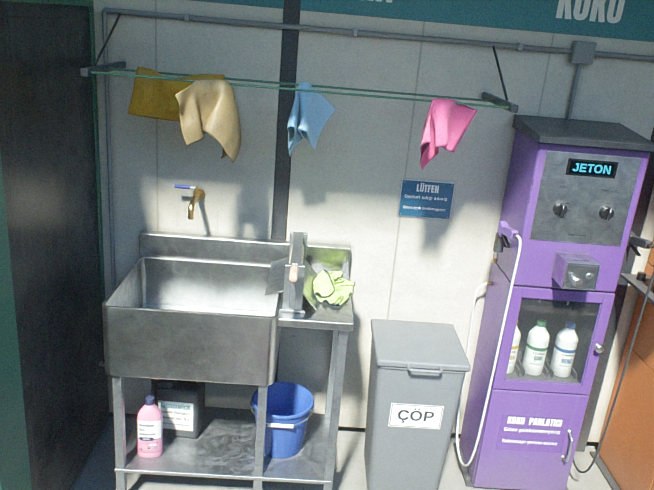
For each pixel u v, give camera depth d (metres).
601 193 2.198
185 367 2.154
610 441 2.797
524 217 2.237
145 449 2.372
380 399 2.359
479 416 2.602
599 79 2.365
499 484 2.613
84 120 2.223
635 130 2.432
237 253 2.520
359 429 2.950
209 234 2.544
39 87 1.847
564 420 2.513
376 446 2.440
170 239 2.495
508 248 2.388
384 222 2.539
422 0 2.261
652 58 2.322
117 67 2.219
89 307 2.420
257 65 2.328
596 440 2.910
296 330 2.695
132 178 2.462
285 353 2.731
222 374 2.166
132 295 2.417
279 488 2.535
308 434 2.606
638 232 2.572
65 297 2.169
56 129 1.990
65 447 2.276
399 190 2.496
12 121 1.698
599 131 2.254
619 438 2.722
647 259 2.612
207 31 2.285
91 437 2.561
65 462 2.287
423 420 2.394
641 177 2.185
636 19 2.295
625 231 2.250
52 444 2.151
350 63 2.331
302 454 2.482
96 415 2.604
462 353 2.387
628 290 2.658
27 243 1.844
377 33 2.278
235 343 2.127
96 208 2.416
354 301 2.654
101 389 2.645
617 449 2.732
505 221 2.330
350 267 2.602
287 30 2.288
